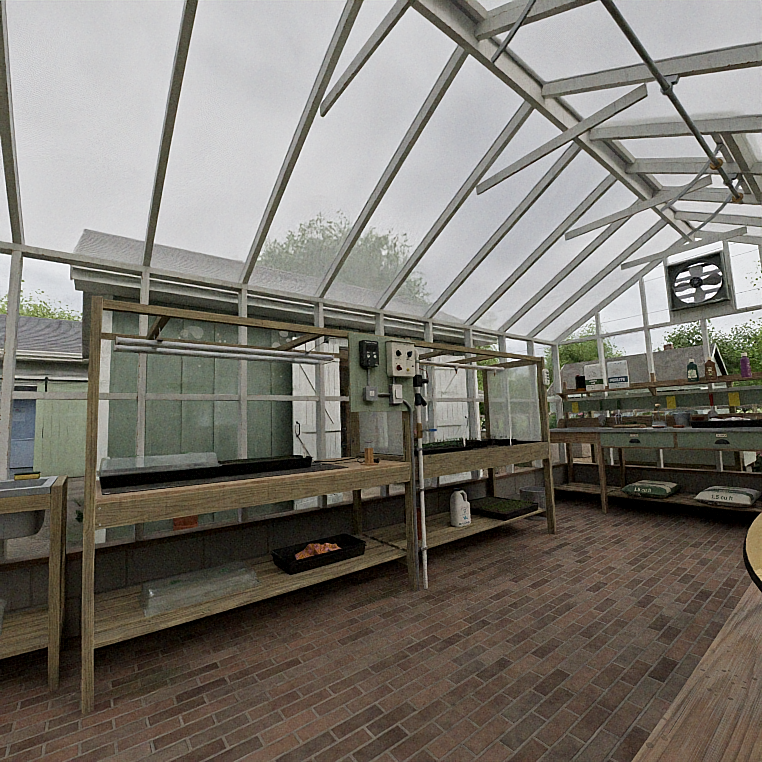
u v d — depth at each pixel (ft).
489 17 5.772
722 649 1.369
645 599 7.045
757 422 10.357
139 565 6.999
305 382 14.172
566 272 12.731
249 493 6.094
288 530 8.798
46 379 27.662
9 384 6.155
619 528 11.532
